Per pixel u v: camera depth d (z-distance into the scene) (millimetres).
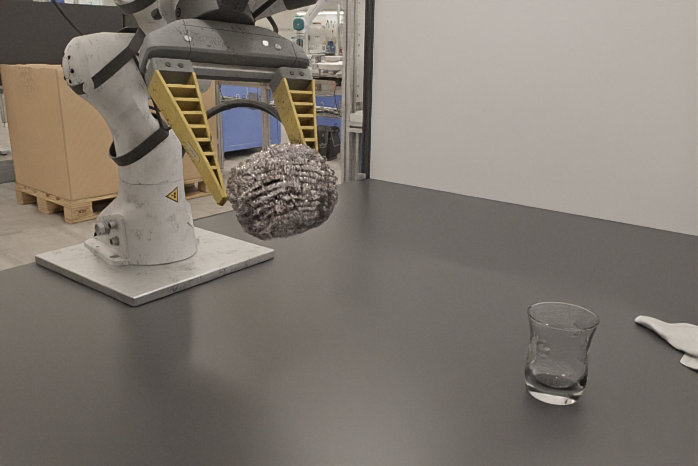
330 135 6186
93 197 4073
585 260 1211
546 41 1494
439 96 1702
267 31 544
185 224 1134
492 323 929
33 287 1030
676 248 1295
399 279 1096
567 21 1455
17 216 4132
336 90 4160
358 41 2375
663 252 1268
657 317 961
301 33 6713
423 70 1715
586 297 1033
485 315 956
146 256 1091
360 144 2472
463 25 1615
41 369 777
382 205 1593
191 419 680
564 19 1458
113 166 4138
